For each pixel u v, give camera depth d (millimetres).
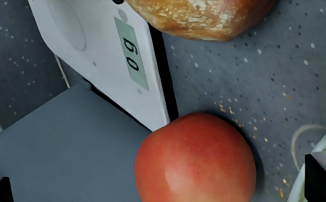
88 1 387
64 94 552
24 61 582
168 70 386
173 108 417
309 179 135
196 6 210
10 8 546
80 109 522
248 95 314
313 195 131
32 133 510
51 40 526
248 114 327
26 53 580
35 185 446
